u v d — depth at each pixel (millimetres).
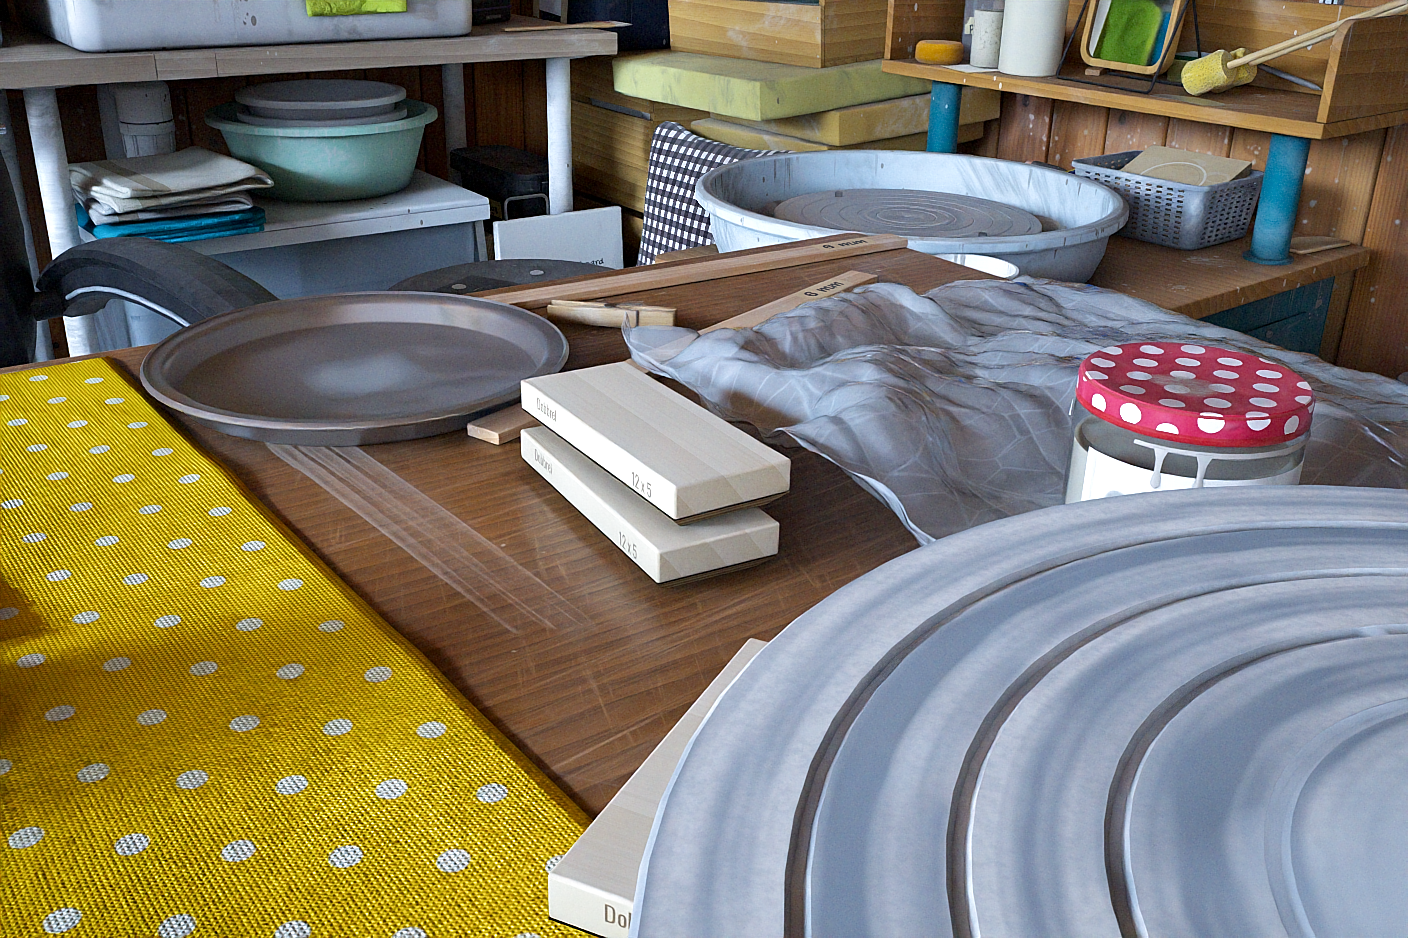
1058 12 1784
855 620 179
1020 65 1812
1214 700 163
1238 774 149
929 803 143
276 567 475
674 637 439
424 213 2121
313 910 318
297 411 611
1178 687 165
